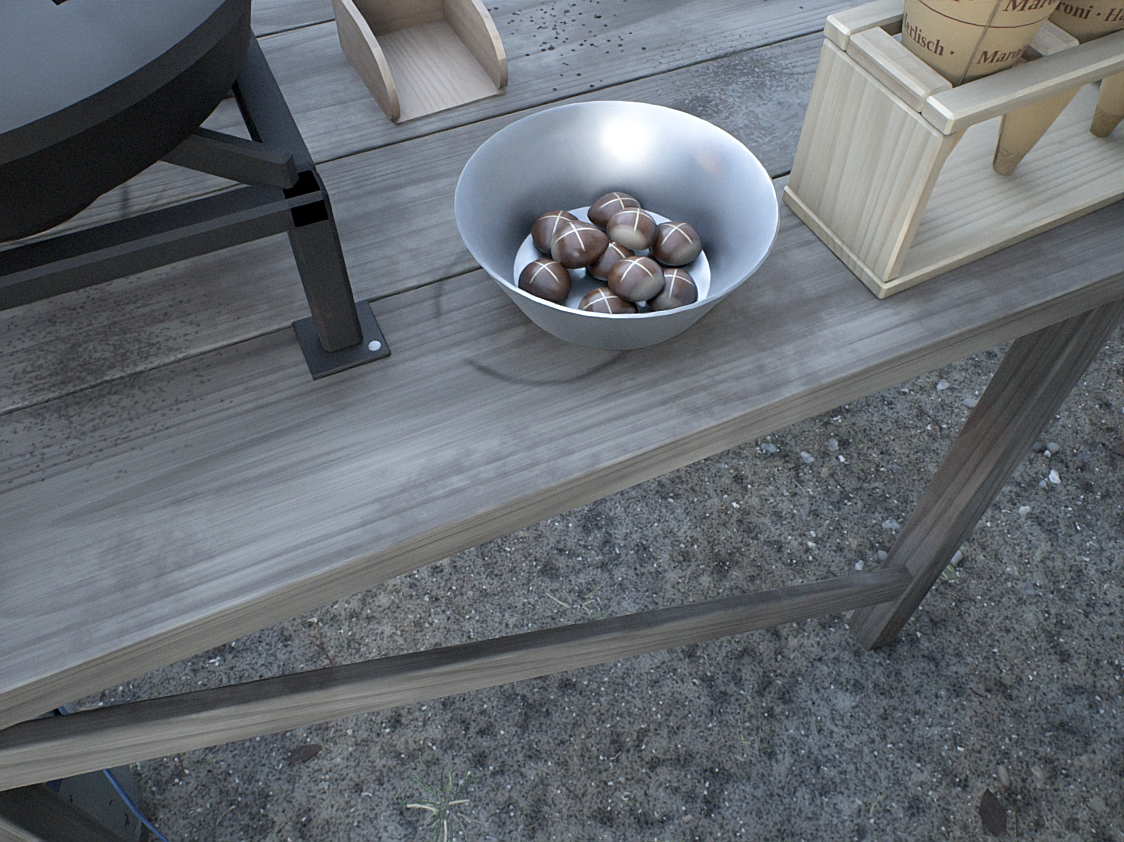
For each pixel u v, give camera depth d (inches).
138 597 17.00
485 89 26.02
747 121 25.49
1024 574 49.28
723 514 51.21
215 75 16.61
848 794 42.60
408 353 20.49
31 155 14.13
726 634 35.28
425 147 24.67
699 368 20.33
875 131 19.59
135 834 40.09
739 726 44.37
